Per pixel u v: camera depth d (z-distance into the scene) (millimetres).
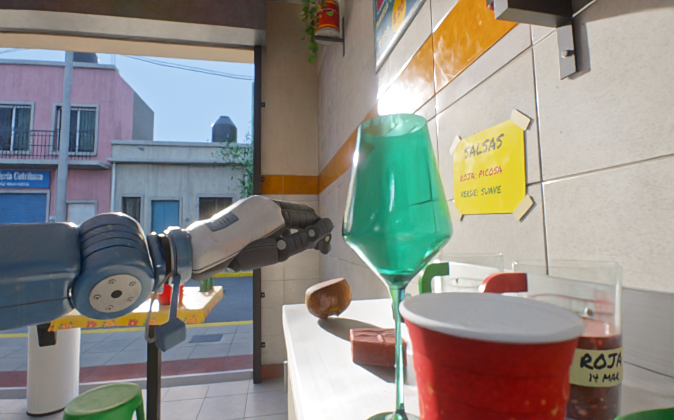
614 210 386
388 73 1141
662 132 335
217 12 2446
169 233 377
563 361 113
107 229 330
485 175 622
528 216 519
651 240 346
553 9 431
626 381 314
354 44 1596
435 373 130
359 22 1505
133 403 1303
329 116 2270
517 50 541
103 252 307
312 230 447
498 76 587
